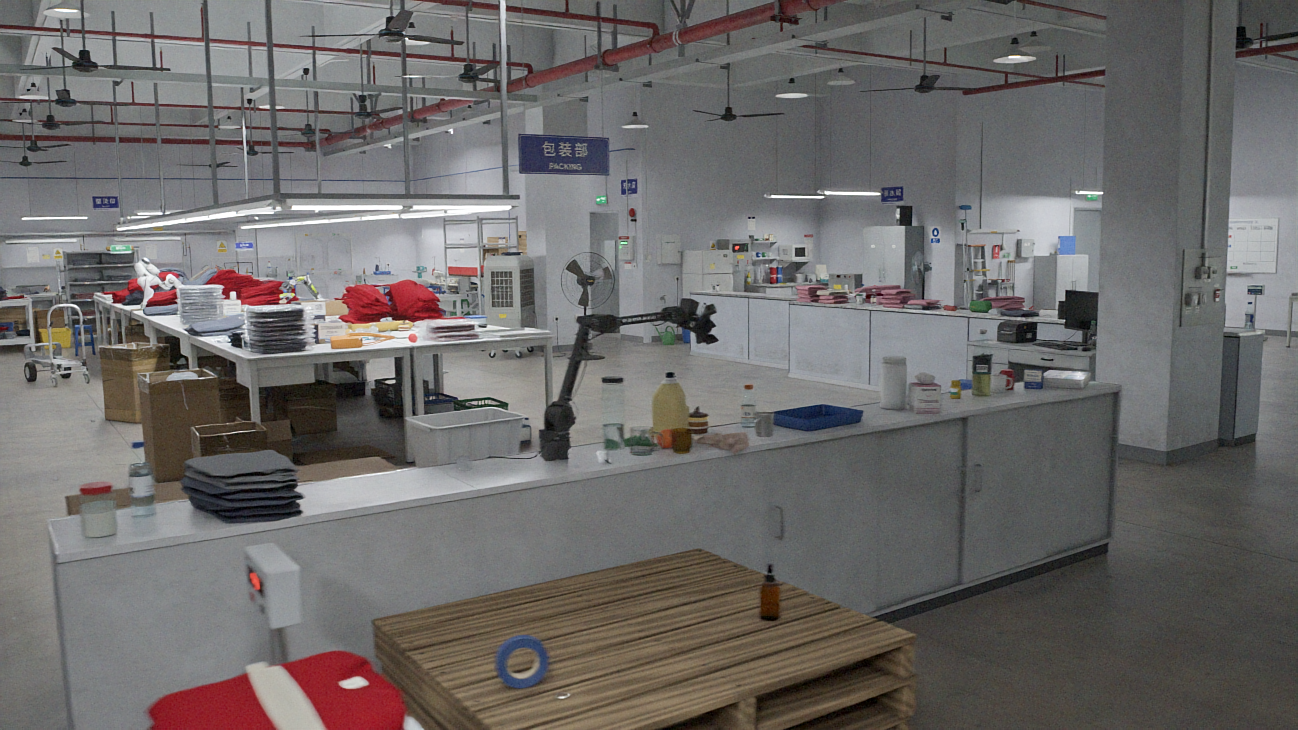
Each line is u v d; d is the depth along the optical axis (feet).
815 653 8.841
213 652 9.330
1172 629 14.079
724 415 31.727
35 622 14.880
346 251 76.291
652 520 11.965
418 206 26.071
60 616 8.832
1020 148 53.872
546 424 12.145
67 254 58.221
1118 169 24.448
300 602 7.685
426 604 10.477
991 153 52.592
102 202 66.814
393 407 34.010
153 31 38.517
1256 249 53.375
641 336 53.657
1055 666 12.985
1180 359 23.971
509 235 65.237
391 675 9.656
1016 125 53.517
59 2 32.317
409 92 43.410
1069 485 16.701
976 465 15.185
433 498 10.397
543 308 49.601
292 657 9.749
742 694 8.107
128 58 47.338
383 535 10.150
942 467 14.863
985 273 52.573
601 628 9.491
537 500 11.087
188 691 5.259
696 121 54.078
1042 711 11.760
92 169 66.293
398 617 9.817
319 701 5.142
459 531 10.607
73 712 8.703
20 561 17.795
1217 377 25.049
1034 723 11.474
